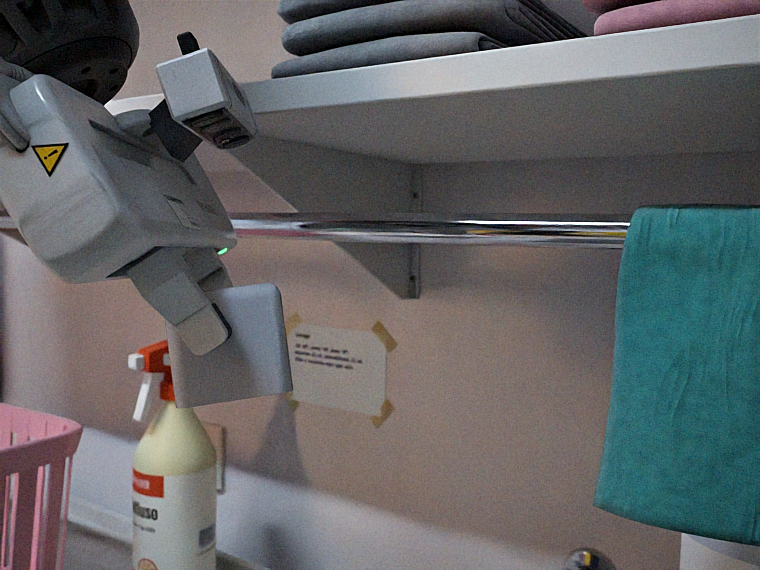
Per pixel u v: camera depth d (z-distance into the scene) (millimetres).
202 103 299
